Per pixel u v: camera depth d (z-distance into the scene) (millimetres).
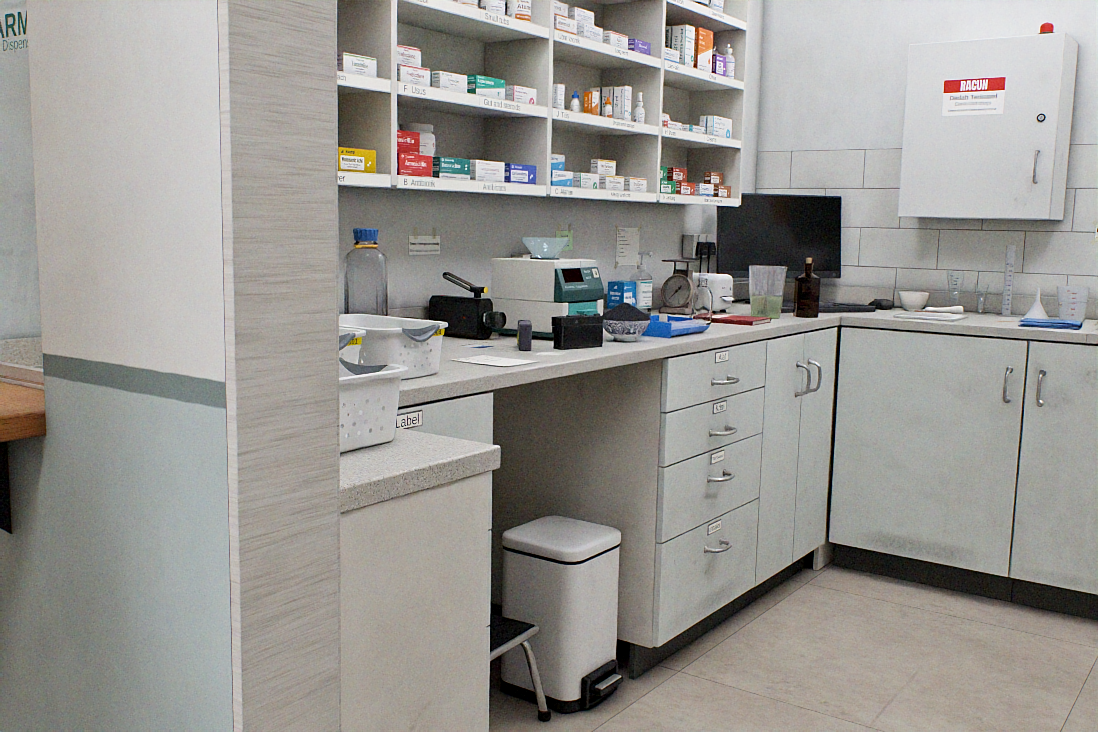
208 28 903
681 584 2821
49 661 1165
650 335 2815
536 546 2586
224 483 953
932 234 3964
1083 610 3317
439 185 2447
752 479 3136
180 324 967
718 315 3348
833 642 3081
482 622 1419
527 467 2934
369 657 1245
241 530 951
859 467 3621
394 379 1389
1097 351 3159
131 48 968
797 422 3382
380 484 1226
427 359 2002
